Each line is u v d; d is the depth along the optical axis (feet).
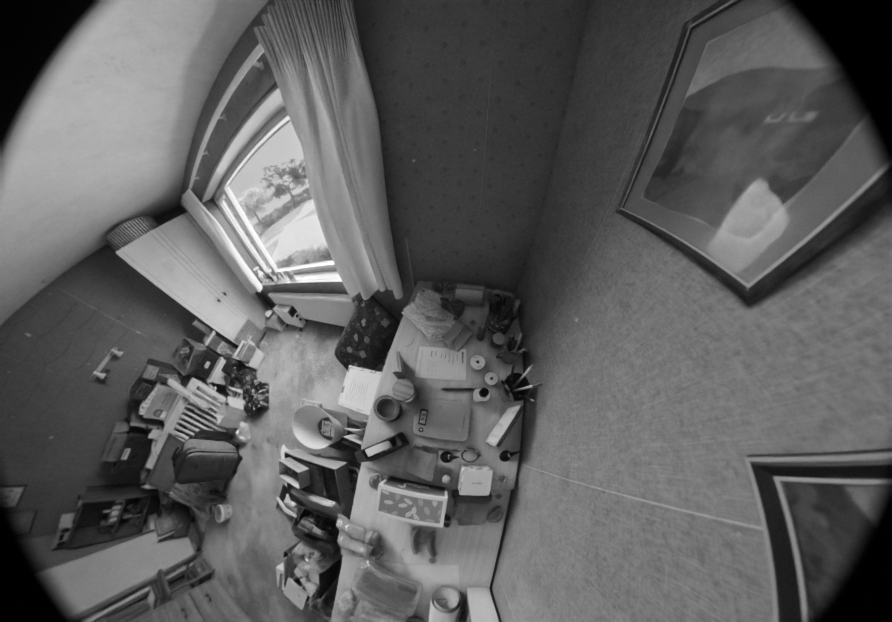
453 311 2.647
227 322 3.298
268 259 3.696
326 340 5.323
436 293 2.861
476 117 0.832
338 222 1.866
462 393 2.005
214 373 2.425
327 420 2.835
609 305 0.728
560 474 0.730
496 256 2.646
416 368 2.208
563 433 0.942
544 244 1.802
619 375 0.570
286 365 4.539
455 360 2.277
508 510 1.074
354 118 0.682
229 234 2.126
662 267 0.294
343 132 0.810
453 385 2.071
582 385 0.916
